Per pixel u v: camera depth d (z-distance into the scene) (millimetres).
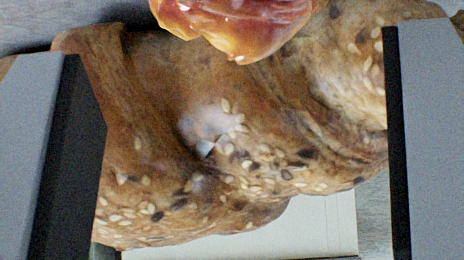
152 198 229
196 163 232
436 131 123
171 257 2446
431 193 117
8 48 263
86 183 141
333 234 2459
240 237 2455
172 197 230
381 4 220
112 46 229
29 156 130
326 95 223
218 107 225
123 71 228
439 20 135
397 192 120
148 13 240
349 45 219
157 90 230
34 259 122
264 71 224
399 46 133
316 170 227
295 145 224
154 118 228
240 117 223
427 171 119
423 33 134
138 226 235
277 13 158
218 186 235
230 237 2455
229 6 152
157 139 227
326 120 224
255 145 225
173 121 230
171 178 228
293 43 226
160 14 161
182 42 231
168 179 228
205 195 234
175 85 230
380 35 216
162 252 2448
